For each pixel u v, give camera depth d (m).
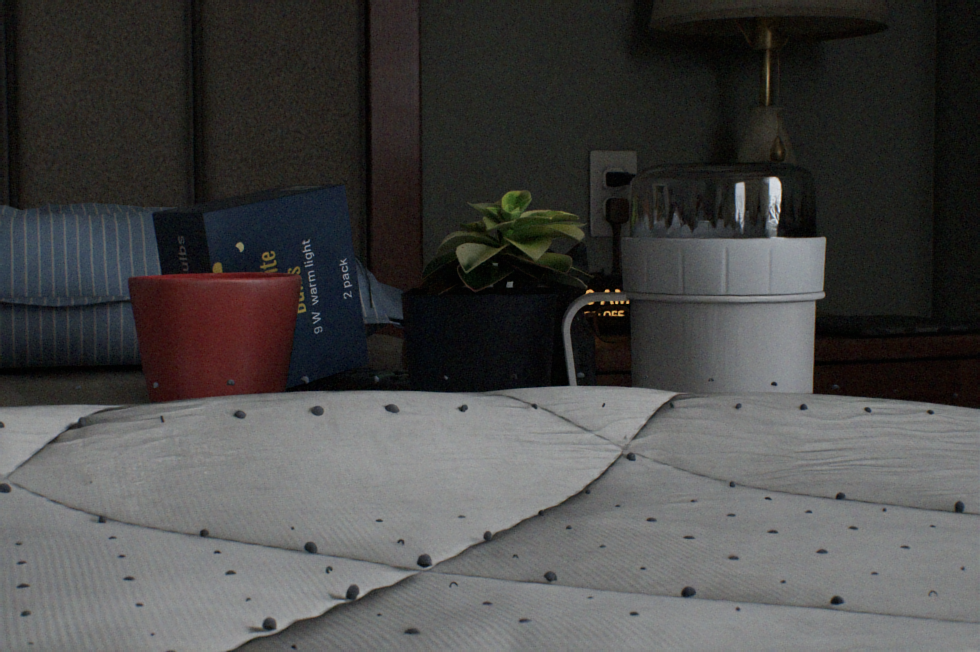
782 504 0.566
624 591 0.451
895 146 2.243
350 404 0.616
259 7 1.787
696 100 2.126
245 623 0.414
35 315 1.281
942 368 1.752
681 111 2.120
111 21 1.739
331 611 0.429
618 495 0.583
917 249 2.268
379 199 1.879
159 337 0.931
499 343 0.861
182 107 1.771
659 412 0.648
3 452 0.569
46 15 1.710
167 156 1.762
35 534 0.517
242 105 1.788
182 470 0.573
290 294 0.950
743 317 0.755
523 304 0.857
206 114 1.784
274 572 0.468
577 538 0.509
